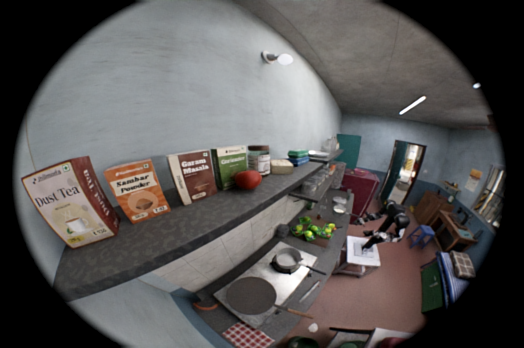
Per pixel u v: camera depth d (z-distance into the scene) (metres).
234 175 0.305
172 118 0.250
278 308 0.330
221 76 0.289
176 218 0.179
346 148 2.075
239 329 0.220
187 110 0.270
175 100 0.233
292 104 0.645
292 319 0.276
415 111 0.942
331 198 1.587
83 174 0.074
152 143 0.235
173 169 0.188
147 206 0.163
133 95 0.151
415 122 1.345
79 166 0.067
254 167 0.357
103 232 0.091
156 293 0.224
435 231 0.884
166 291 0.295
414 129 1.430
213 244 0.473
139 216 0.153
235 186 0.318
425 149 1.375
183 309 0.248
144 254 0.095
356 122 2.379
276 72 0.456
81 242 0.057
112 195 0.180
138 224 0.147
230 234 0.544
